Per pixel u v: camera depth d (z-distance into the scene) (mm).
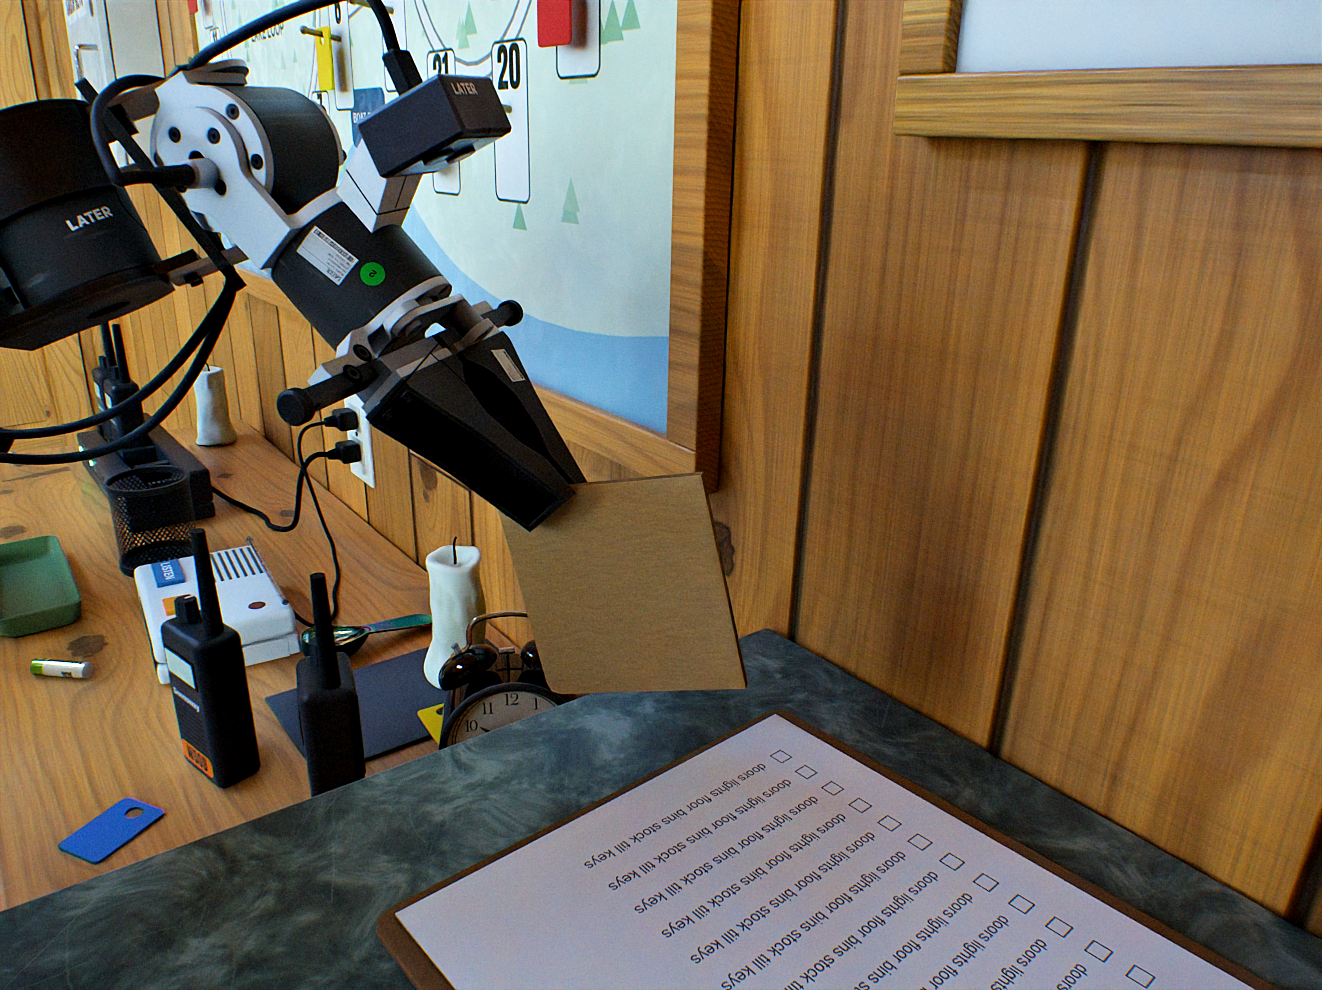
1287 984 331
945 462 454
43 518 1130
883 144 446
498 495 406
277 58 1046
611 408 650
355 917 356
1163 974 330
